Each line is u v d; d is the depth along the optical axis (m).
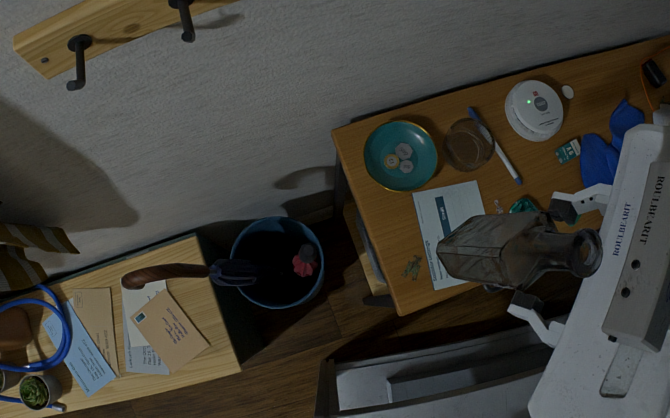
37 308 0.994
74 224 0.768
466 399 0.654
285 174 0.946
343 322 1.440
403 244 0.687
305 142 0.806
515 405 0.649
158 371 0.966
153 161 0.651
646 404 0.181
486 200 0.701
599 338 0.216
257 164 0.829
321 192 1.205
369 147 0.703
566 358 0.225
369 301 1.212
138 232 0.970
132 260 1.023
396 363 1.268
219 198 0.945
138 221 0.895
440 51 0.624
